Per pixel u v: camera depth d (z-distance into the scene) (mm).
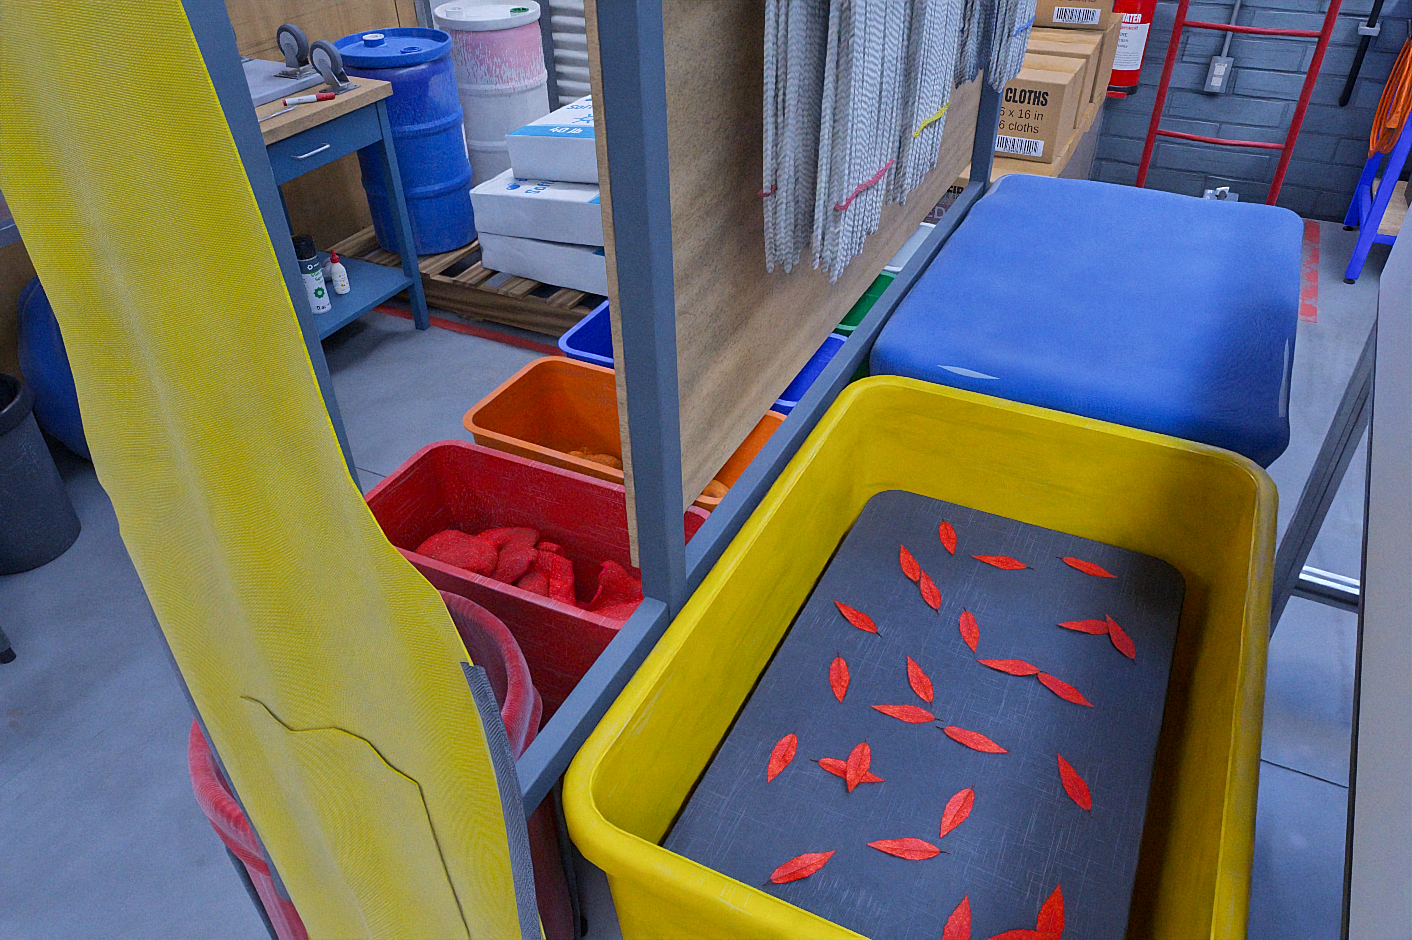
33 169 490
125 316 534
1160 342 1607
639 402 1018
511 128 3625
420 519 1681
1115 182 4171
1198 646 1357
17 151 485
